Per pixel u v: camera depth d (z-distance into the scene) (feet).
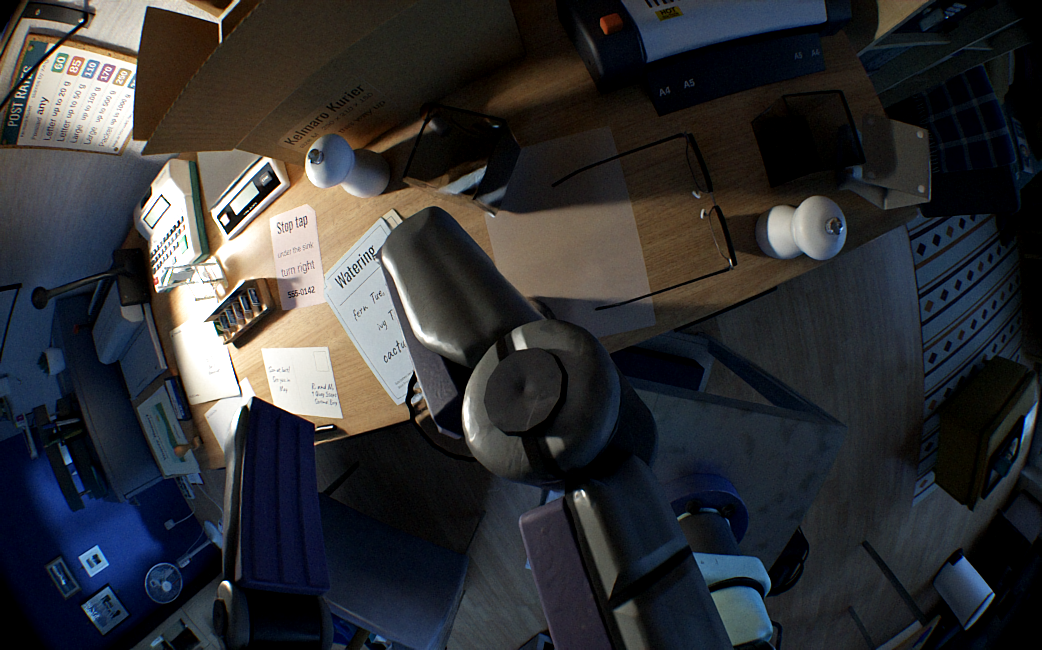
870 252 3.183
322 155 0.946
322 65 0.724
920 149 0.633
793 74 0.905
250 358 1.554
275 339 1.494
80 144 0.823
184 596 4.849
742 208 1.054
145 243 1.689
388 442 4.793
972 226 2.562
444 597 3.017
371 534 3.600
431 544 3.740
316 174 0.972
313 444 0.199
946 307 2.908
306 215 1.360
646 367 3.157
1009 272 2.319
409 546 3.601
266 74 0.611
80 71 0.518
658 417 1.491
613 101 1.081
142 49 0.509
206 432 1.775
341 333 1.407
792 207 0.894
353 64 0.797
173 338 1.703
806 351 3.552
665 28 0.818
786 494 1.416
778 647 0.651
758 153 1.010
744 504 1.324
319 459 5.157
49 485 2.796
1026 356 2.216
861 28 0.754
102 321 1.611
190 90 0.469
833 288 3.374
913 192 0.680
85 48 0.455
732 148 1.027
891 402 3.327
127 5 0.491
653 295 1.158
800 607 3.990
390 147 1.249
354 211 1.315
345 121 1.040
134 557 4.367
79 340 1.701
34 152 0.547
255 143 0.879
